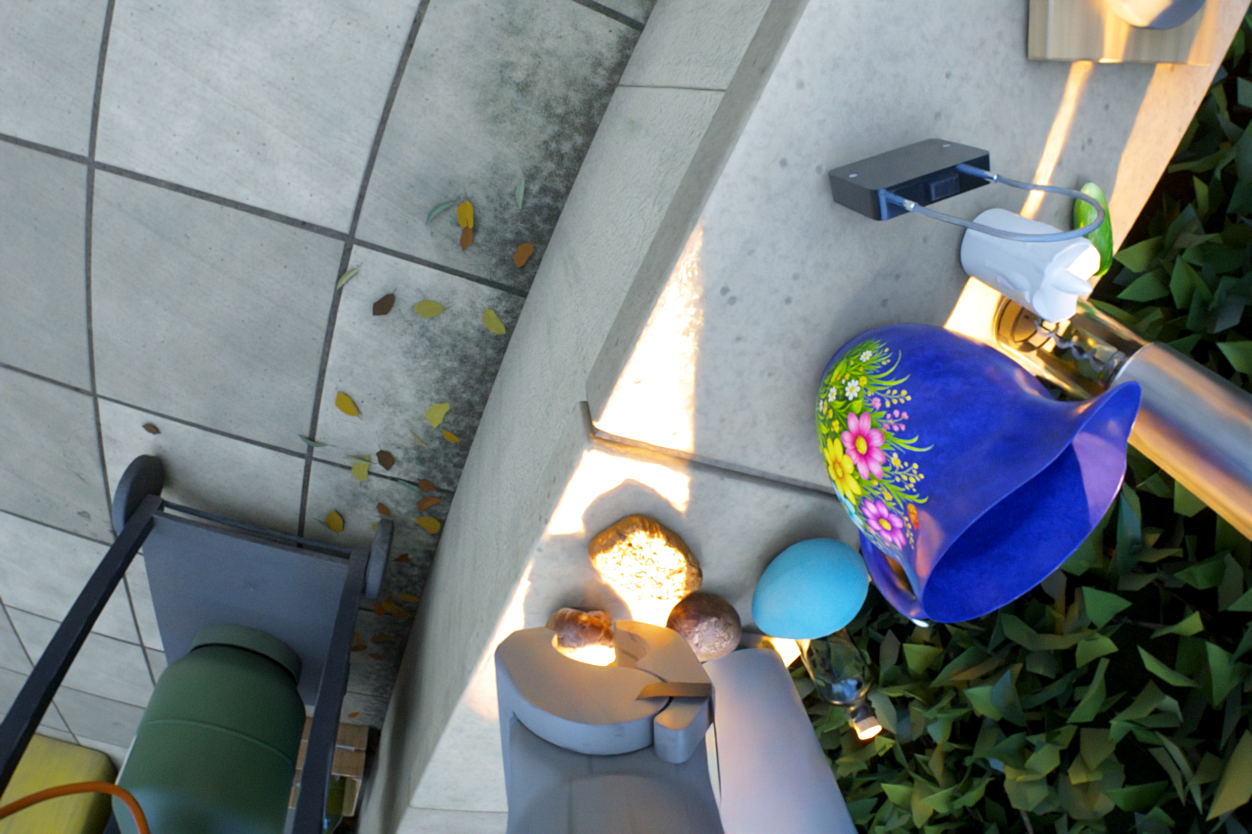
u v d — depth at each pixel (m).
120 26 0.473
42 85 0.476
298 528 0.935
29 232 0.561
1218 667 0.268
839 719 0.551
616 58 0.641
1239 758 0.232
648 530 0.282
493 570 0.505
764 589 0.309
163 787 0.570
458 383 0.842
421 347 0.798
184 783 0.589
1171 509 0.414
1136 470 0.386
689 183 0.232
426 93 0.618
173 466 0.811
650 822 0.110
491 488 0.625
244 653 0.838
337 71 0.578
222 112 0.566
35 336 0.636
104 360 0.687
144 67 0.508
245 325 0.720
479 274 0.759
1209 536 0.373
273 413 0.803
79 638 0.516
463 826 0.536
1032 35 0.185
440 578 0.855
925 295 0.254
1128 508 0.355
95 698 1.132
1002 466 0.153
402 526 0.973
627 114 0.540
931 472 0.174
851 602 0.283
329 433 0.842
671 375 0.251
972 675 0.451
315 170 0.635
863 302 0.250
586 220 0.560
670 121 0.391
